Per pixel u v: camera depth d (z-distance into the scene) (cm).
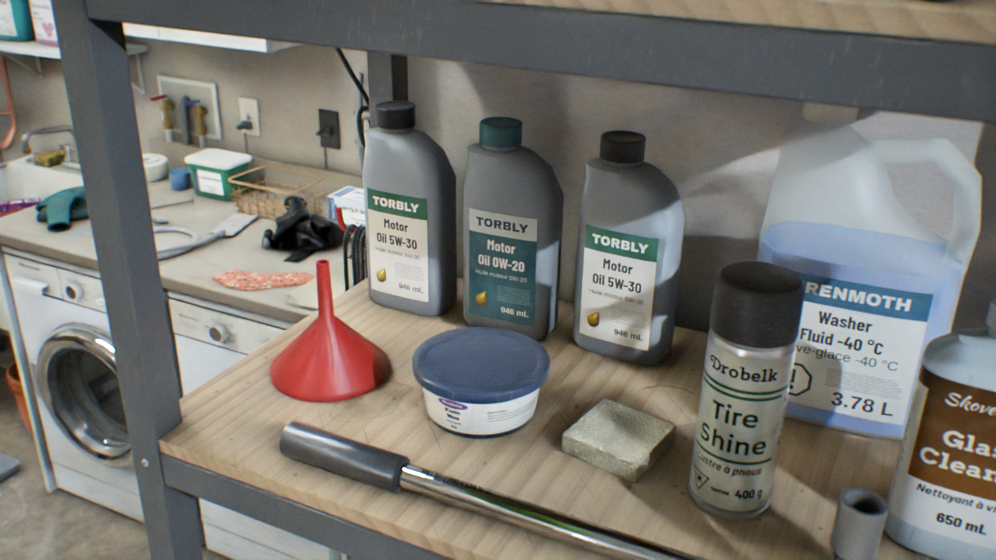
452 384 81.3
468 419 81.7
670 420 86.2
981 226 88.6
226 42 232.5
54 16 67.9
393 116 97.8
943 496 67.0
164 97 287.2
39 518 276.9
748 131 95.4
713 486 72.8
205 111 284.5
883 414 82.3
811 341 82.4
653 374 94.0
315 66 262.2
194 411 86.3
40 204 256.2
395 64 105.2
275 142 279.4
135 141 73.0
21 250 250.6
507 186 93.7
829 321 81.0
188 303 227.3
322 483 76.6
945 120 86.6
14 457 304.9
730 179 98.1
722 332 67.9
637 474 77.2
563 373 93.9
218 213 260.6
